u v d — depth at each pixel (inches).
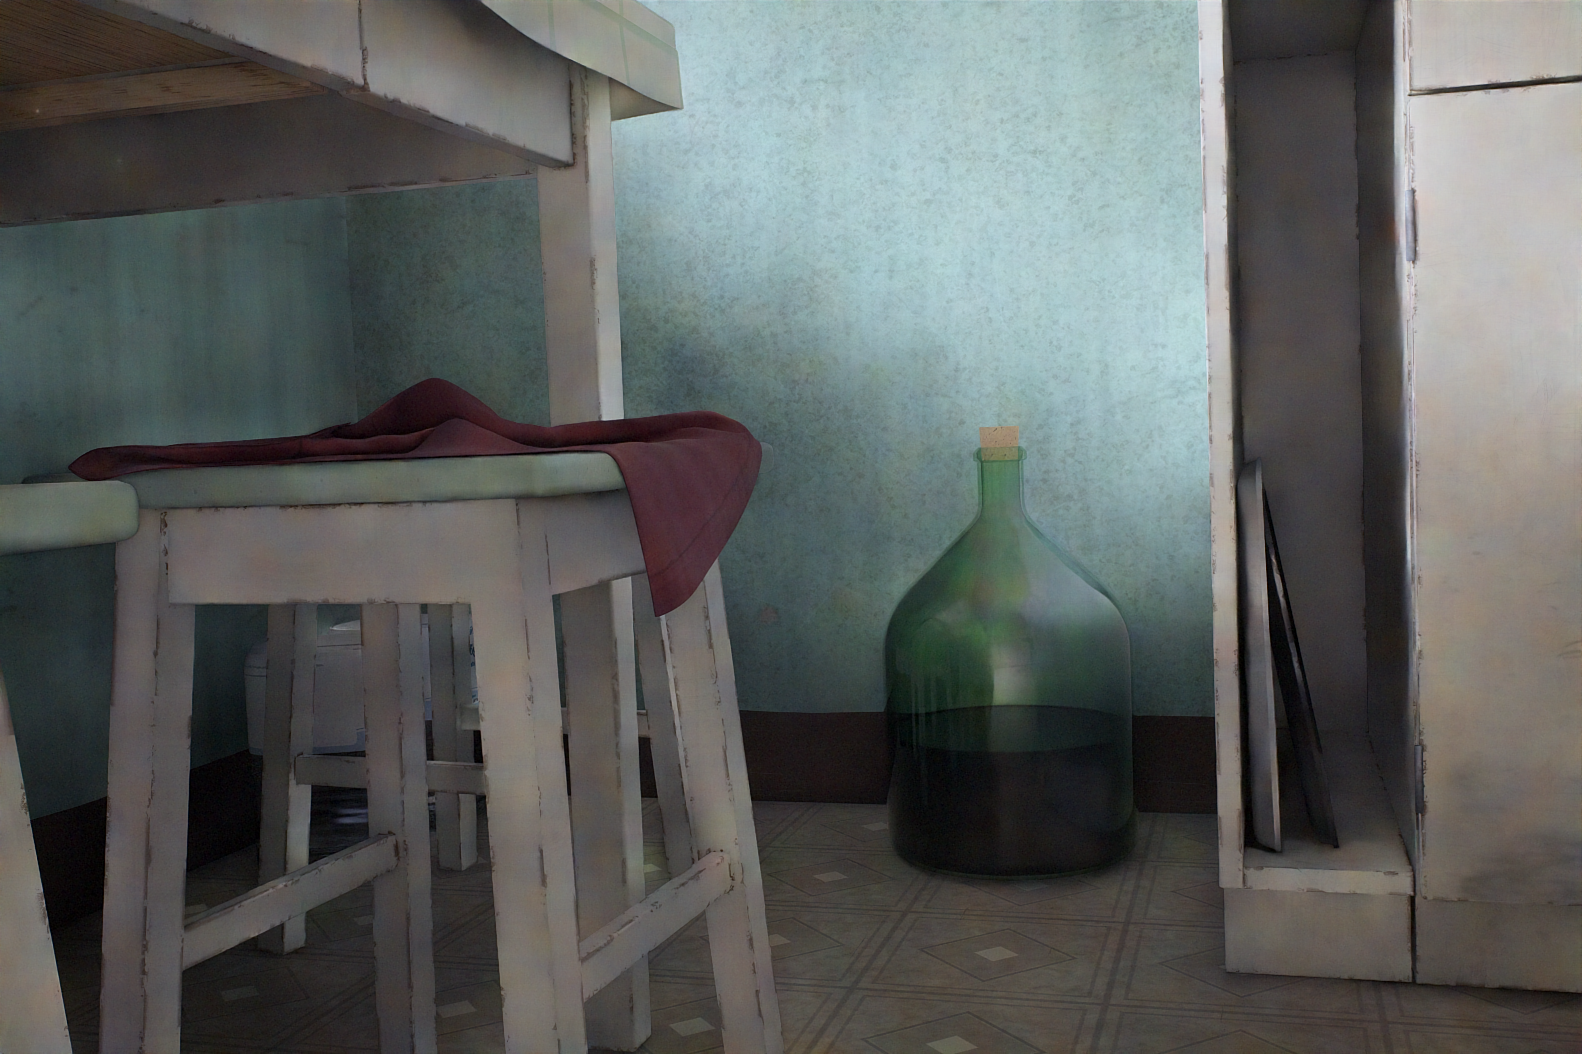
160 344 65.68
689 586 34.28
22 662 58.03
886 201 71.36
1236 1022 45.55
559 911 31.28
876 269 71.72
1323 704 67.31
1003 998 48.21
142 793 34.13
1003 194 69.85
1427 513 44.65
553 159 42.23
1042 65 68.97
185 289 67.29
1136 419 68.93
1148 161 67.99
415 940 44.22
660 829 70.55
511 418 77.43
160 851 34.42
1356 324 65.83
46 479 33.20
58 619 59.80
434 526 31.90
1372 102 56.65
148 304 65.03
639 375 75.36
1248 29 61.03
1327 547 66.80
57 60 32.70
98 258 62.28
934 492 71.71
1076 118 68.72
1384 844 49.41
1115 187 68.46
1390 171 49.66
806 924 56.12
